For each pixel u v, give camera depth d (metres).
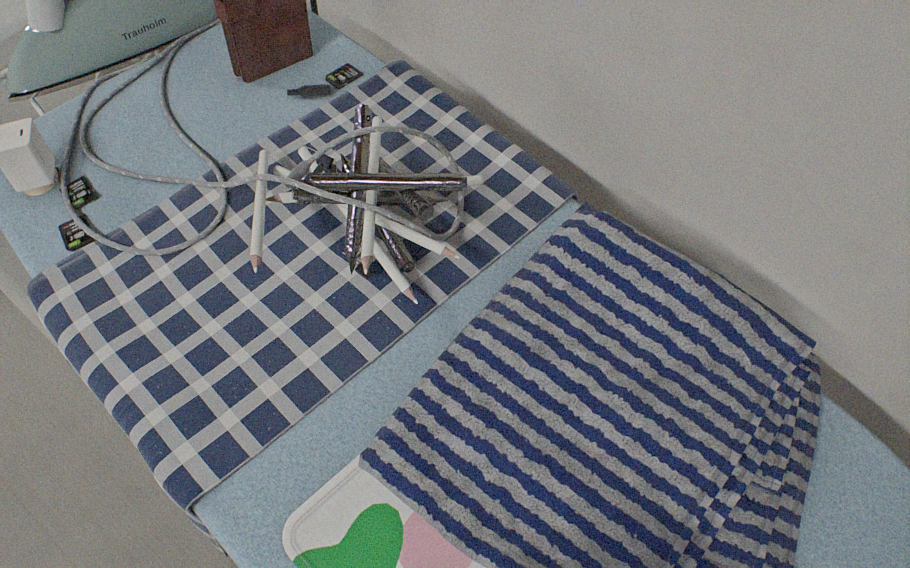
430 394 0.410
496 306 0.444
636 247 0.436
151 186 0.512
